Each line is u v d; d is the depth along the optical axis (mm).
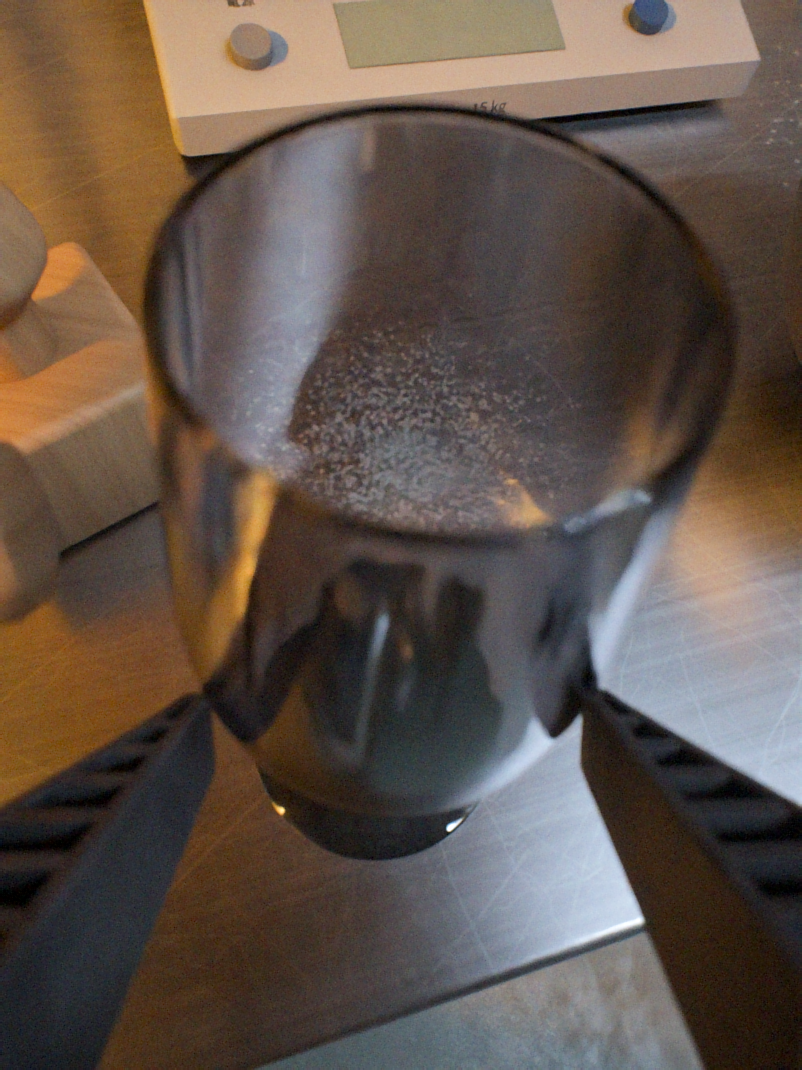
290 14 288
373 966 168
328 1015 162
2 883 68
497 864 180
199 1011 161
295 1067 842
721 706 203
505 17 303
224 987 164
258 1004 162
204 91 276
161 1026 159
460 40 298
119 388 178
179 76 276
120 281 261
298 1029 161
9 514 83
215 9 283
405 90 290
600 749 105
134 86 315
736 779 85
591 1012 889
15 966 55
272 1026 161
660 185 309
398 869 177
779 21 380
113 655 197
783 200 311
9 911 61
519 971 170
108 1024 73
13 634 198
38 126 298
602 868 181
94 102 308
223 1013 161
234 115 278
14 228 149
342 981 166
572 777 191
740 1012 62
